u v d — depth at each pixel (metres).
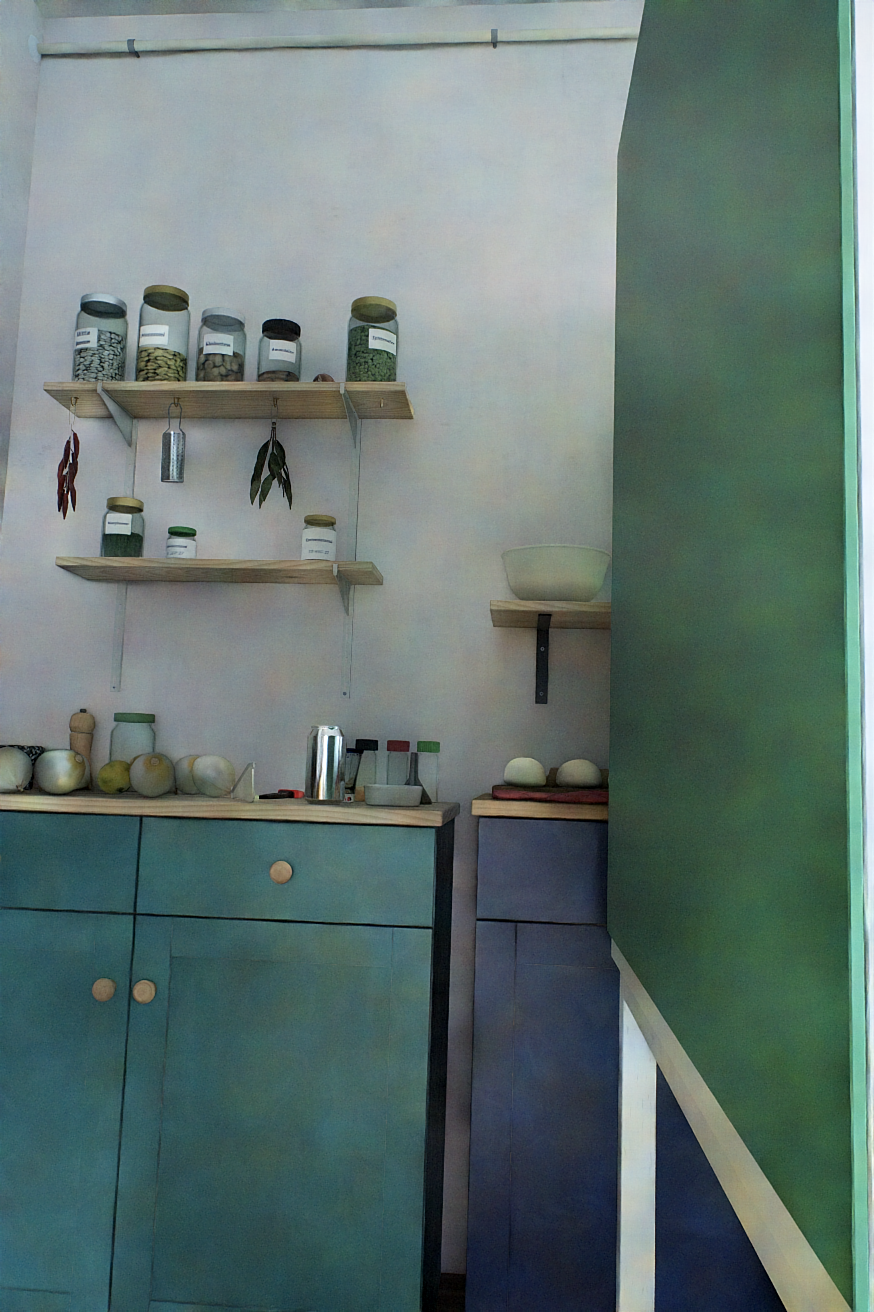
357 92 2.271
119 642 2.155
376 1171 1.565
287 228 2.246
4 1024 1.638
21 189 2.269
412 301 2.203
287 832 1.629
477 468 2.148
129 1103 1.599
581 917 1.543
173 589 2.171
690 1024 0.731
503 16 2.263
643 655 1.036
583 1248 1.496
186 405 2.119
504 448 2.148
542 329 2.172
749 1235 0.612
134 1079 1.603
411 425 2.171
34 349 2.262
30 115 2.302
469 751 2.080
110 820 1.654
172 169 2.286
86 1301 1.570
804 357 0.484
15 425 2.245
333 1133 1.577
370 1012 1.593
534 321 2.175
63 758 1.712
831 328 0.444
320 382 2.011
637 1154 1.250
